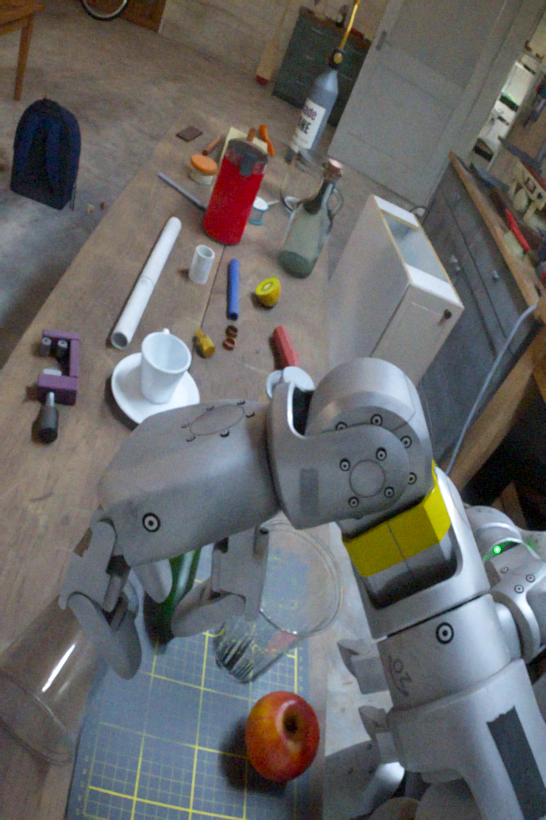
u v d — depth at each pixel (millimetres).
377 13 5060
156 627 497
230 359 806
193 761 428
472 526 527
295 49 4987
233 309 866
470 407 1970
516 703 191
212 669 491
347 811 663
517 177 2318
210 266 891
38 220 2340
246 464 224
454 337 2274
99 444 611
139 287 787
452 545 225
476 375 2006
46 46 3922
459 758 181
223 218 985
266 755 406
